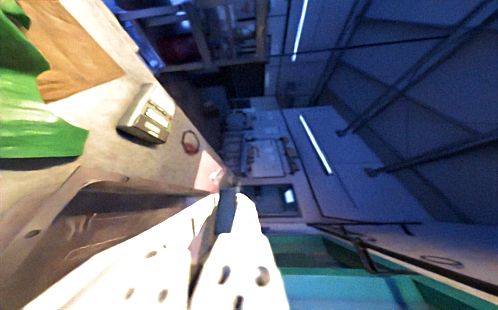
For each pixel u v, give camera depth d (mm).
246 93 2805
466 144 1806
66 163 184
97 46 236
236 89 2679
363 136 4051
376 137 3625
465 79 2045
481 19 1857
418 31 2538
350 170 3449
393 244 1104
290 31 4085
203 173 637
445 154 2224
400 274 593
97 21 241
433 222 2406
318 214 2832
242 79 2492
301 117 3719
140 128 265
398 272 604
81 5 219
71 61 199
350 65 4141
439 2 2234
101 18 248
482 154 1959
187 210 79
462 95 2089
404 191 2974
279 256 1274
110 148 241
